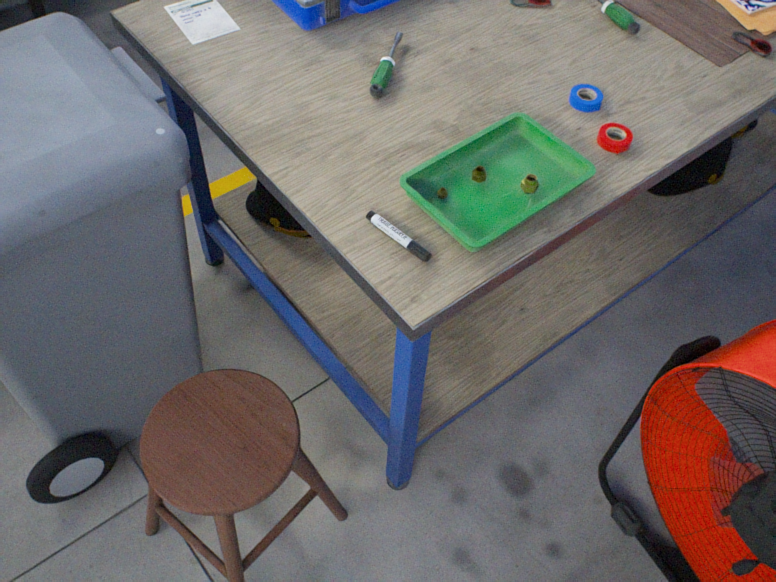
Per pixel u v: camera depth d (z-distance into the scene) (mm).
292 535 1773
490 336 1875
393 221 1293
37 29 1436
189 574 1712
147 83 1404
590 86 1500
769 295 2251
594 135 1443
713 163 2111
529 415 1984
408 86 1508
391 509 1820
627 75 1556
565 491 1864
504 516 1820
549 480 1879
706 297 2238
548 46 1604
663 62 1586
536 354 1850
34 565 1712
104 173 1239
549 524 1813
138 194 1301
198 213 2058
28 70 1357
